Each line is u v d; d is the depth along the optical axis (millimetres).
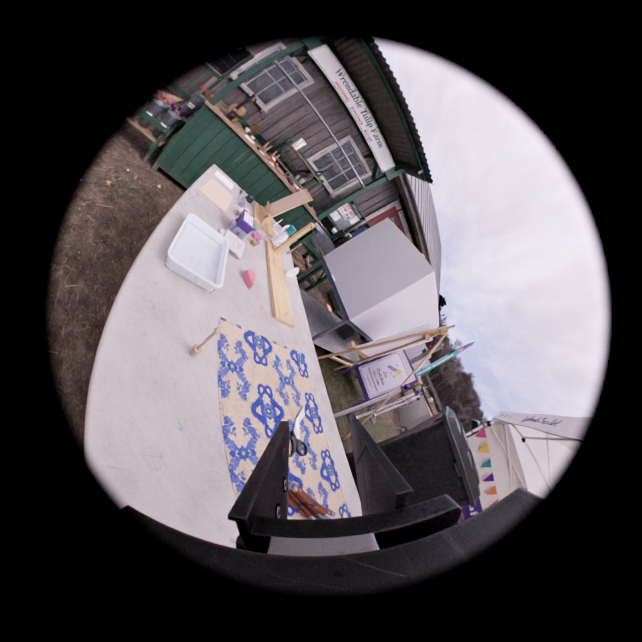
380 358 2902
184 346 350
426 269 1656
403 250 1844
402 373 2696
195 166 1383
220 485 243
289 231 1027
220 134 1220
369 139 1627
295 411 558
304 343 837
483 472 1856
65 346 341
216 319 474
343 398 2598
